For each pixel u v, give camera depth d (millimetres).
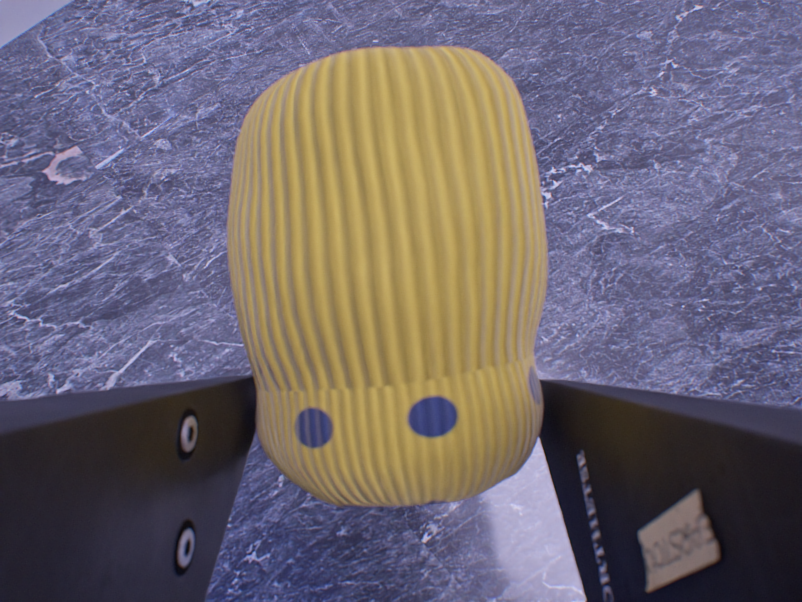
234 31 335
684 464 62
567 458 105
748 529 51
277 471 243
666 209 276
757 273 261
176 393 82
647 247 269
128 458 67
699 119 293
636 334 255
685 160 285
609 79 306
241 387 116
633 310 259
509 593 221
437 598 222
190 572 88
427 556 227
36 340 272
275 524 235
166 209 294
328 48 326
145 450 72
